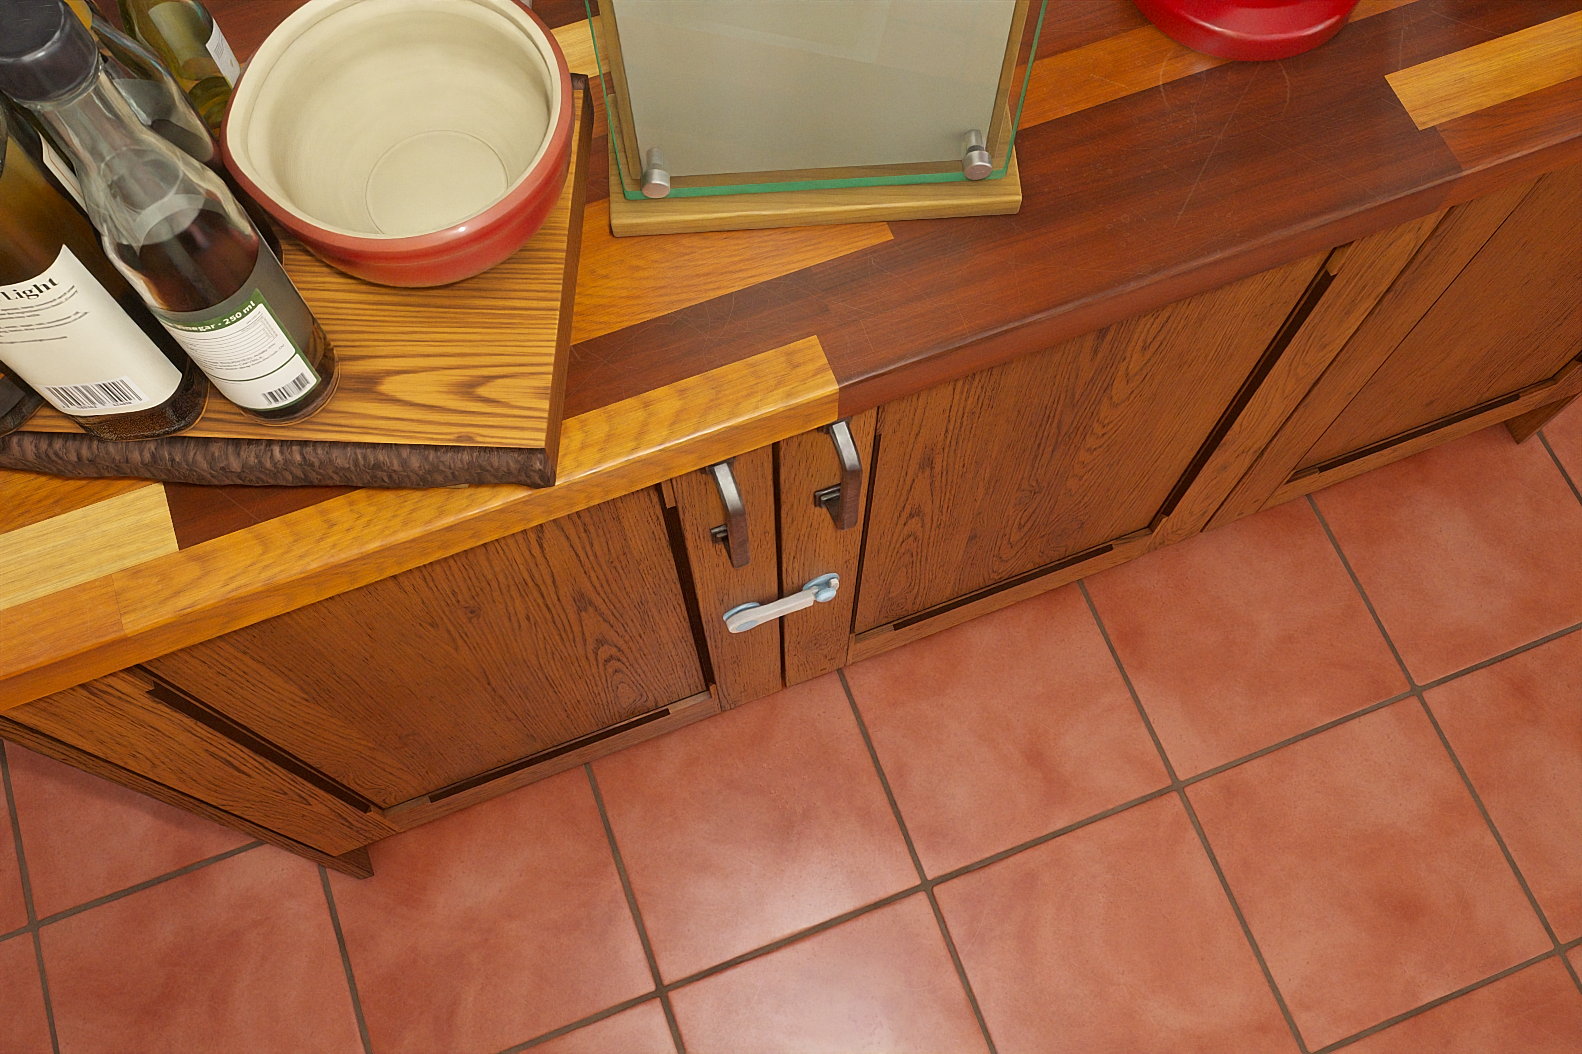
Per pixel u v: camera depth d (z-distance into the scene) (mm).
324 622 891
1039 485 1188
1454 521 1701
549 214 650
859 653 1451
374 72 684
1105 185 797
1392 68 826
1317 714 1616
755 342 760
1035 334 783
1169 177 799
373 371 670
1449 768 1593
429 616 947
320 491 729
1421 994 1506
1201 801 1579
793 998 1503
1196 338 1009
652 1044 1486
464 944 1522
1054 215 790
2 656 697
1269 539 1692
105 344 575
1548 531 1697
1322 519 1704
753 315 766
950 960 1517
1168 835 1565
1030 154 804
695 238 784
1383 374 1269
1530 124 812
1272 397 1176
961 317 766
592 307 768
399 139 698
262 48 634
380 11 659
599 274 775
